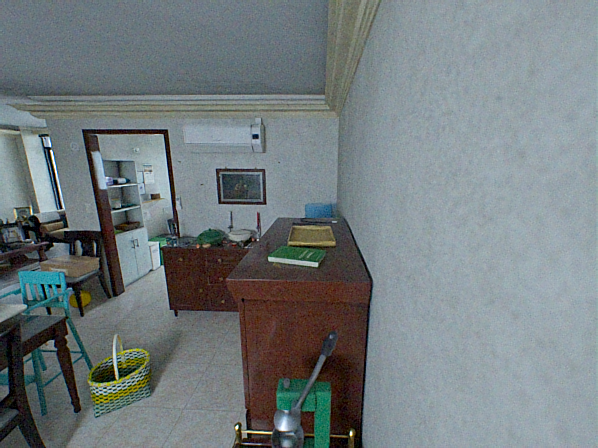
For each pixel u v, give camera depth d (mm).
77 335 2015
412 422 468
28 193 5399
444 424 350
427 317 411
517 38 229
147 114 2798
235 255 2688
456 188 329
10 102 3083
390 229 638
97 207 3104
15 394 1330
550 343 191
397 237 579
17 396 1336
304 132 2803
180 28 1379
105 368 1968
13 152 5124
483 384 268
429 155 413
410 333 486
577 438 170
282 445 742
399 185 571
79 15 1264
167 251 2714
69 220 3171
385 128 707
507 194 238
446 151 357
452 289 335
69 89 2526
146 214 4388
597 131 161
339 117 2686
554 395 188
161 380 2073
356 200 1269
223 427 1706
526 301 214
